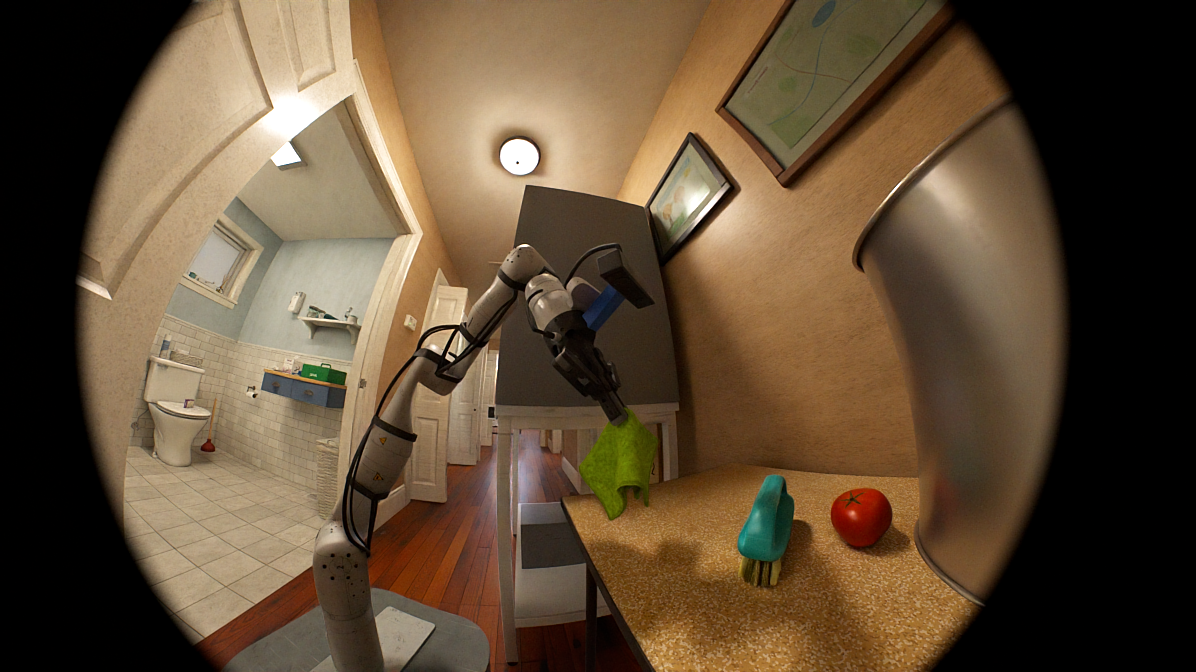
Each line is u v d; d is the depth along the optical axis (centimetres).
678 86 73.4
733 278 57.5
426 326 179.3
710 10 40.1
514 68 74.7
